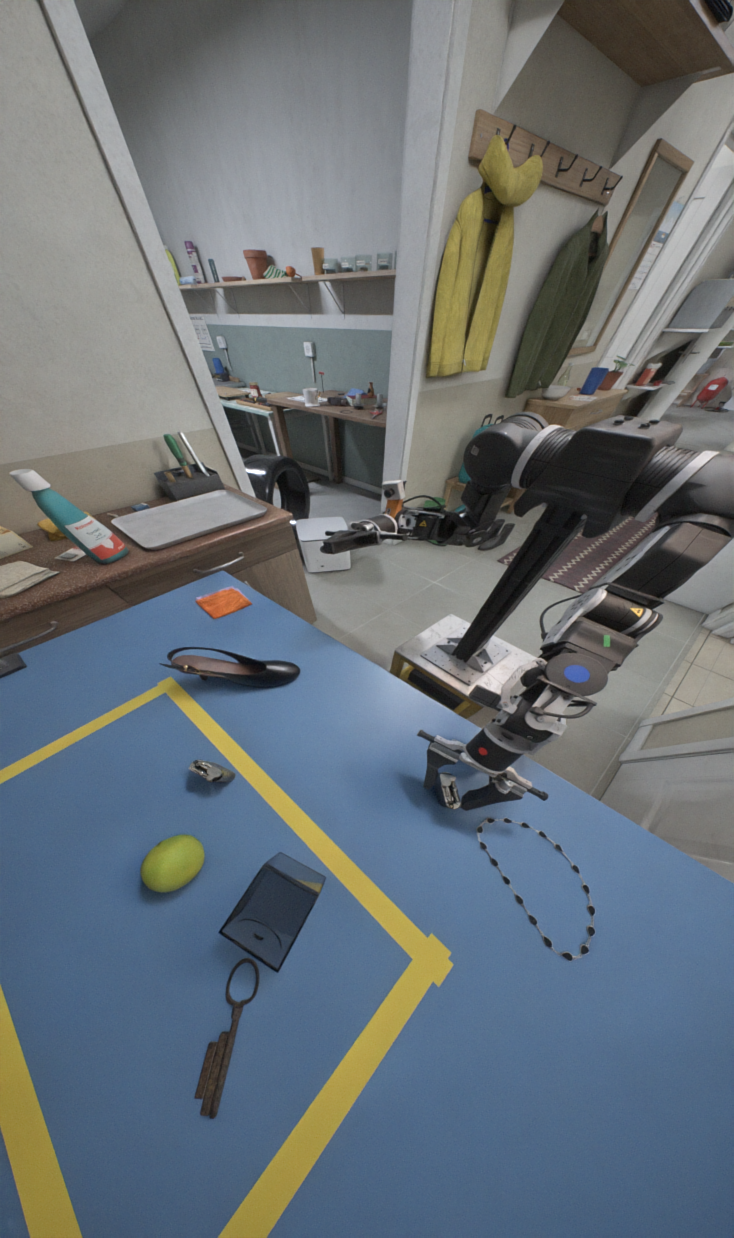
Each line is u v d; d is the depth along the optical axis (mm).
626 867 400
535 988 329
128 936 357
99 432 842
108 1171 259
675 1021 314
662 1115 277
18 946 351
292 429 3069
